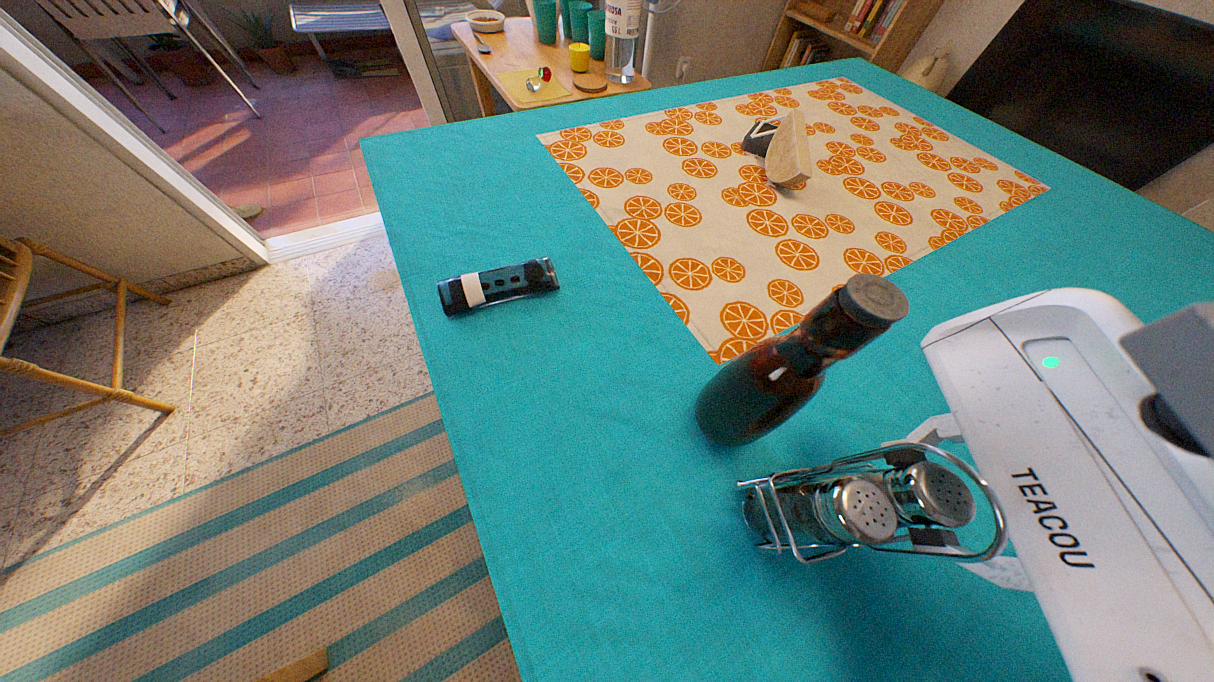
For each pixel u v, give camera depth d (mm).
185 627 786
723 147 617
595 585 253
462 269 412
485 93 1162
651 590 254
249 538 888
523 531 268
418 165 520
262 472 974
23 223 963
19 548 843
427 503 962
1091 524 128
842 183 581
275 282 1345
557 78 862
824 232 503
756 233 489
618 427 320
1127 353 72
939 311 433
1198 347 61
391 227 442
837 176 593
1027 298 160
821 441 327
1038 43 1060
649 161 572
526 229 459
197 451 995
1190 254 552
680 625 244
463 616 835
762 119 691
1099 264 516
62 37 1936
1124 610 116
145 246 1143
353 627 809
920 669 239
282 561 867
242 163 1737
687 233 478
